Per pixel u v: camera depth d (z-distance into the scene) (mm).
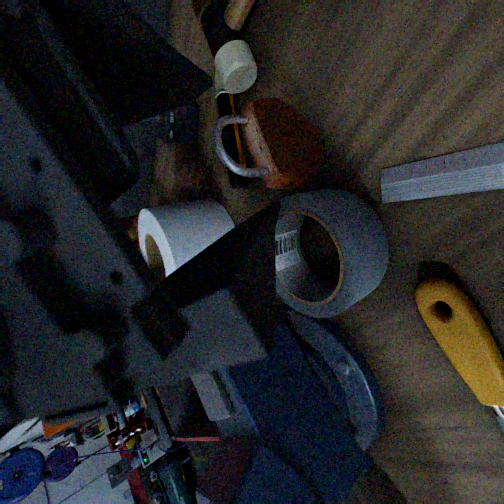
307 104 235
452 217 170
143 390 2025
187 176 466
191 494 5703
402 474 254
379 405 246
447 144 163
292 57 235
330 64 209
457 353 174
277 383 246
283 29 235
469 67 146
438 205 175
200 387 277
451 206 169
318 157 222
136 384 82
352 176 218
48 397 52
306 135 221
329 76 212
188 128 386
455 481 213
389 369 236
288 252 275
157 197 624
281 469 202
